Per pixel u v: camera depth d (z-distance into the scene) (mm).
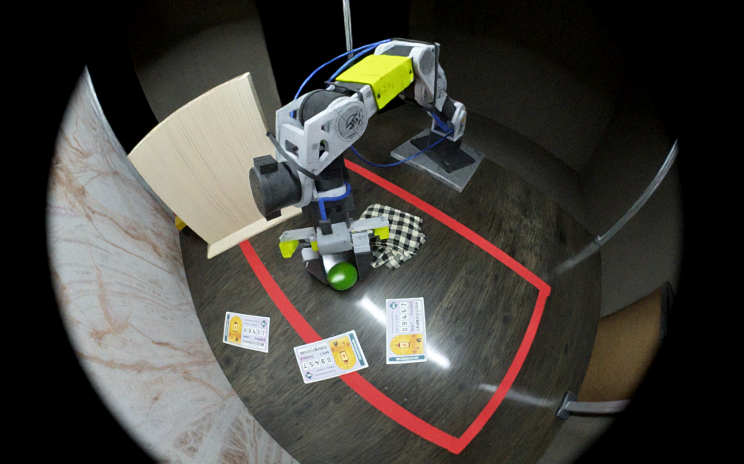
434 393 194
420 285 307
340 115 156
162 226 317
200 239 384
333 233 201
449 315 270
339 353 244
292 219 408
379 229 268
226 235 361
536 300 256
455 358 225
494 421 135
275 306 291
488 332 241
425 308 282
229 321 266
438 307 281
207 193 270
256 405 175
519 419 119
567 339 183
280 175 174
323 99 159
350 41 526
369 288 310
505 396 161
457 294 291
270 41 891
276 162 166
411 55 172
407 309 284
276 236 382
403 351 242
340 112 153
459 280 306
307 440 145
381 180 469
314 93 172
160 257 249
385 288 308
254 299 297
